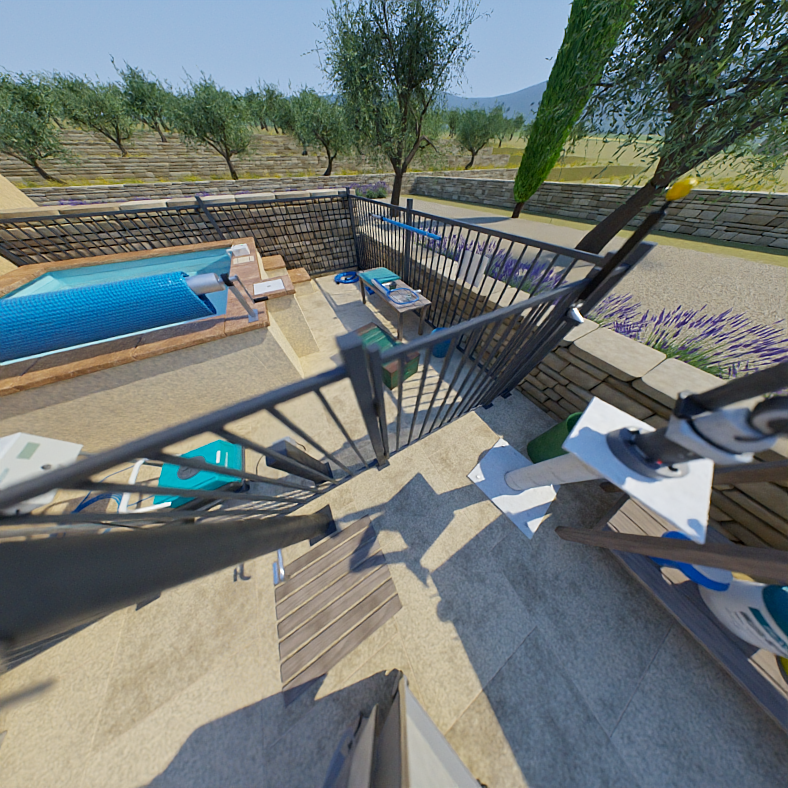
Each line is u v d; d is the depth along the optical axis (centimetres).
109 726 69.6
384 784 49.7
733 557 49.2
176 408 134.6
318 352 206.9
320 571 94.5
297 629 83.5
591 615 84.8
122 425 125.1
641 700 71.3
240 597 89.9
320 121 1049.9
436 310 227.1
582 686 73.4
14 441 63.2
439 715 70.0
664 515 48.6
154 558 29.3
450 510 111.2
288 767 64.3
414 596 89.3
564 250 92.9
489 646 79.8
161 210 212.9
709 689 72.6
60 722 70.2
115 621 85.7
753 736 66.6
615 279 81.4
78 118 1116.8
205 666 77.6
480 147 1569.6
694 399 48.8
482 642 80.5
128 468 129.2
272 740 67.4
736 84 157.5
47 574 20.4
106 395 108.3
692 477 54.2
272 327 140.0
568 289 64.4
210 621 85.3
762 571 46.0
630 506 89.7
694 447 44.5
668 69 154.3
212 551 38.5
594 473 68.2
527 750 65.6
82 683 75.5
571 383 128.3
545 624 83.3
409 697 66.5
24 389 88.1
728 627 65.6
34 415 99.2
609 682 73.9
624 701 71.3
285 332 174.0
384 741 59.5
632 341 117.9
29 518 30.2
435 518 108.8
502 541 101.8
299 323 174.2
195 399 136.6
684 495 51.4
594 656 77.8
